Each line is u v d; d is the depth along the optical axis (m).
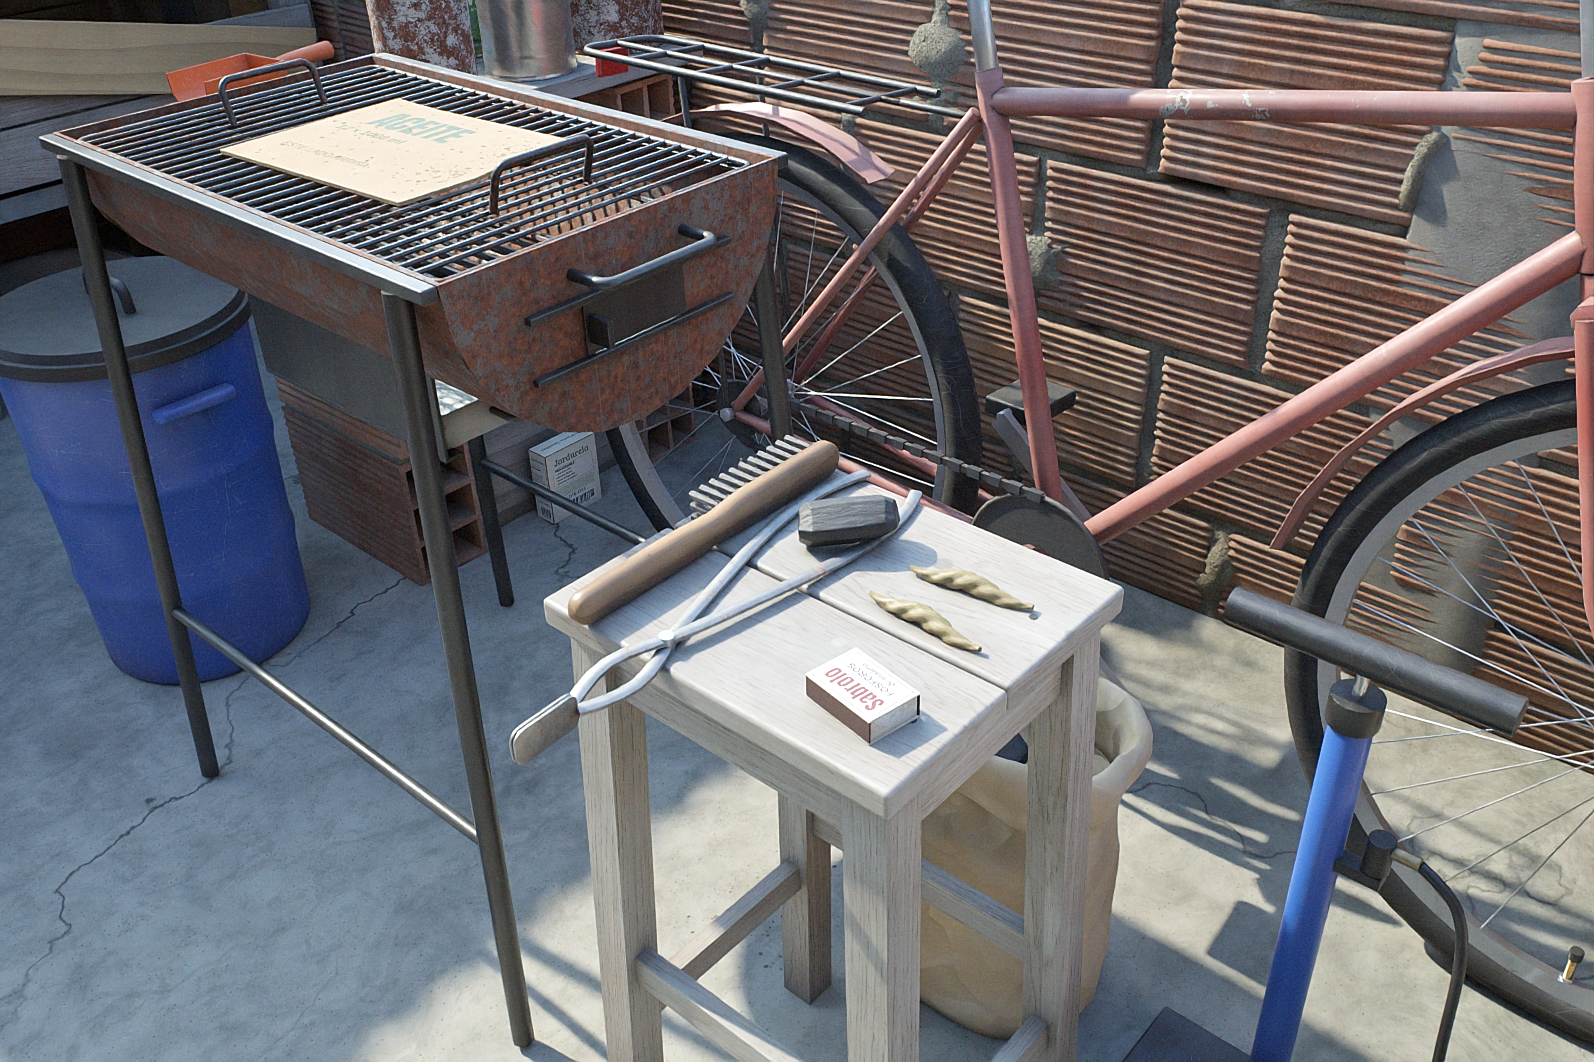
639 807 1.043
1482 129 1.435
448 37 1.772
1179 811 1.621
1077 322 1.883
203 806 1.670
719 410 1.791
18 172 2.400
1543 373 1.496
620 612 0.927
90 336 1.625
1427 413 1.600
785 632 0.904
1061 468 2.004
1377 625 1.762
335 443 2.040
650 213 1.118
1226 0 1.559
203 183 1.210
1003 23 1.755
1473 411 1.200
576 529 2.170
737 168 1.202
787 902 1.340
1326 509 1.741
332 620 1.983
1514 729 0.942
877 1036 0.905
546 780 1.693
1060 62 1.727
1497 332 1.510
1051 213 1.827
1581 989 1.329
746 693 0.852
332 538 2.166
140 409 1.642
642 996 1.148
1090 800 1.035
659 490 2.005
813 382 2.266
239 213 1.124
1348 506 1.300
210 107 1.414
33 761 1.747
